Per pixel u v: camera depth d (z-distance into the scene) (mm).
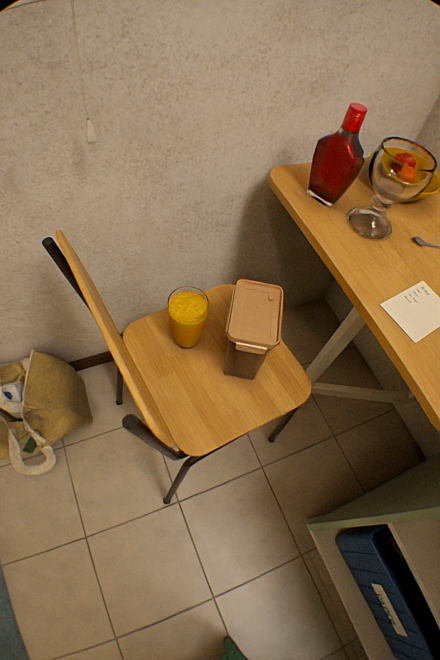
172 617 923
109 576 956
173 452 635
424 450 1247
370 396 1160
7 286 818
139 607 926
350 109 561
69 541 988
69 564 957
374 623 851
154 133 647
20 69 460
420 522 613
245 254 1086
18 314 914
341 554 937
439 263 679
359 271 636
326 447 1232
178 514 1067
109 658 848
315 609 971
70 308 981
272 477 1158
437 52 681
